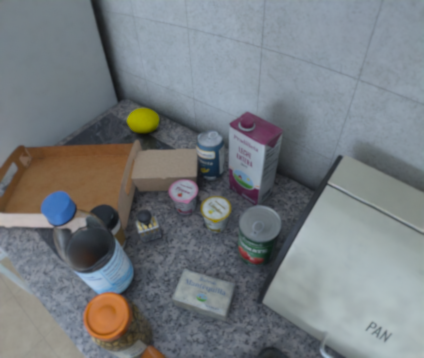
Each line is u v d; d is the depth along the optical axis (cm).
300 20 47.4
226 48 61.7
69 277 56.5
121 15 75.7
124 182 63.9
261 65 58.9
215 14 57.5
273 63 56.8
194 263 58.5
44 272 57.2
